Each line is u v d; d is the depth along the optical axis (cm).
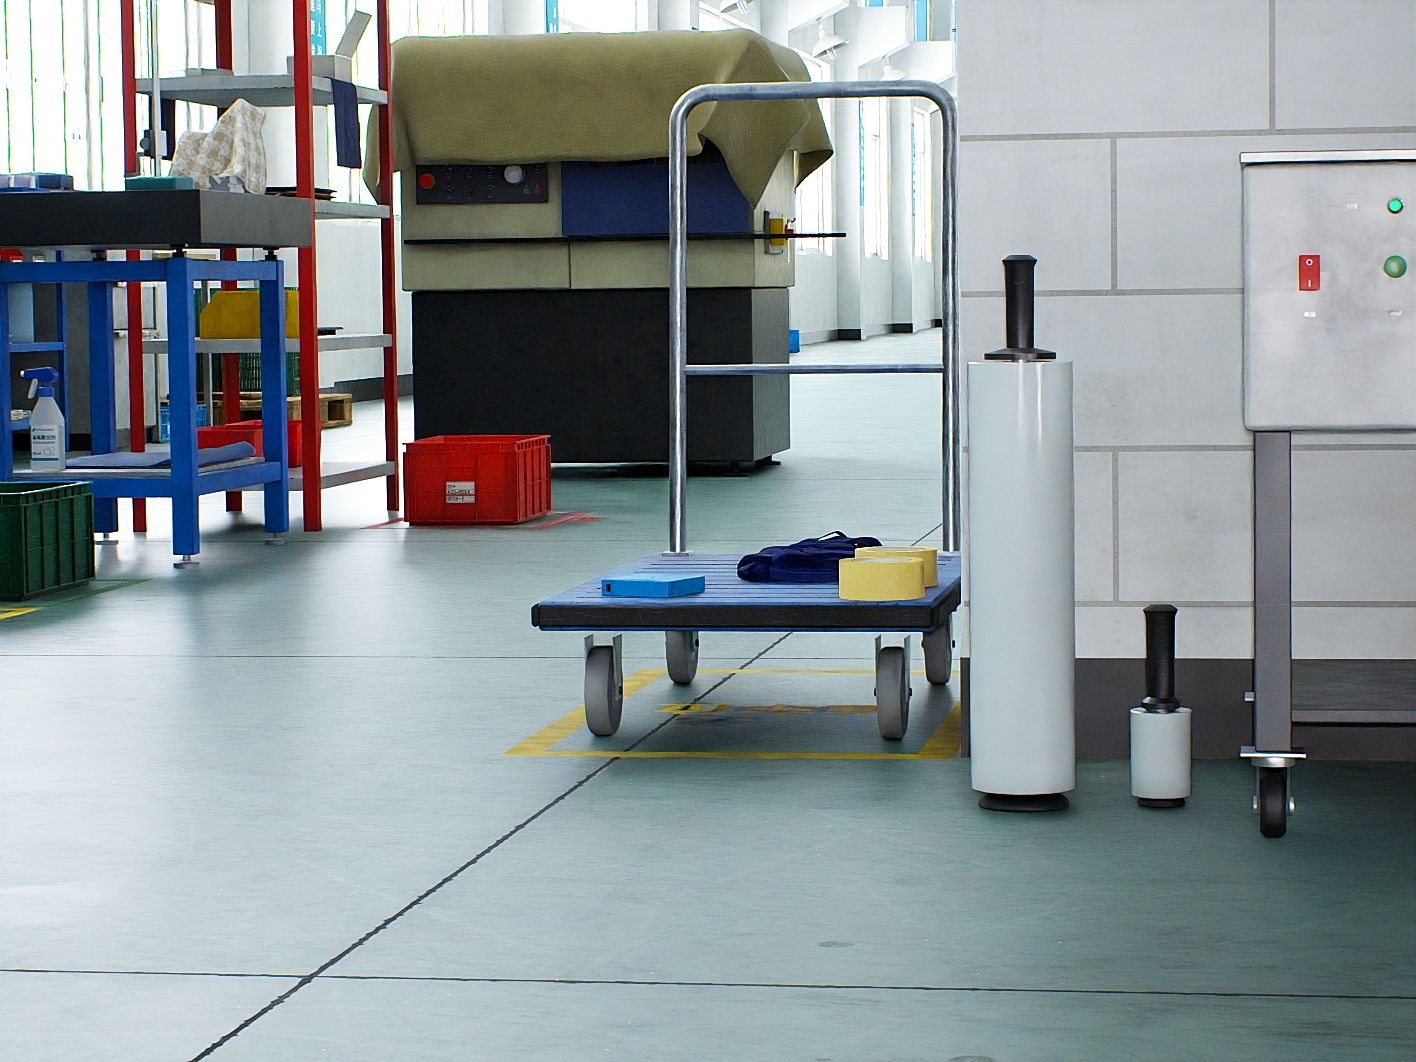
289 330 902.4
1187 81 438.7
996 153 443.2
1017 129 442.6
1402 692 390.9
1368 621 439.6
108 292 854.0
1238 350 439.9
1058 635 399.9
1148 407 442.3
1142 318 441.6
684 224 543.1
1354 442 438.4
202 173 835.9
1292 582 440.8
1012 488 397.7
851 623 457.0
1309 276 370.0
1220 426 441.0
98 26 1577.0
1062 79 441.2
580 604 463.7
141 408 901.1
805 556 493.1
